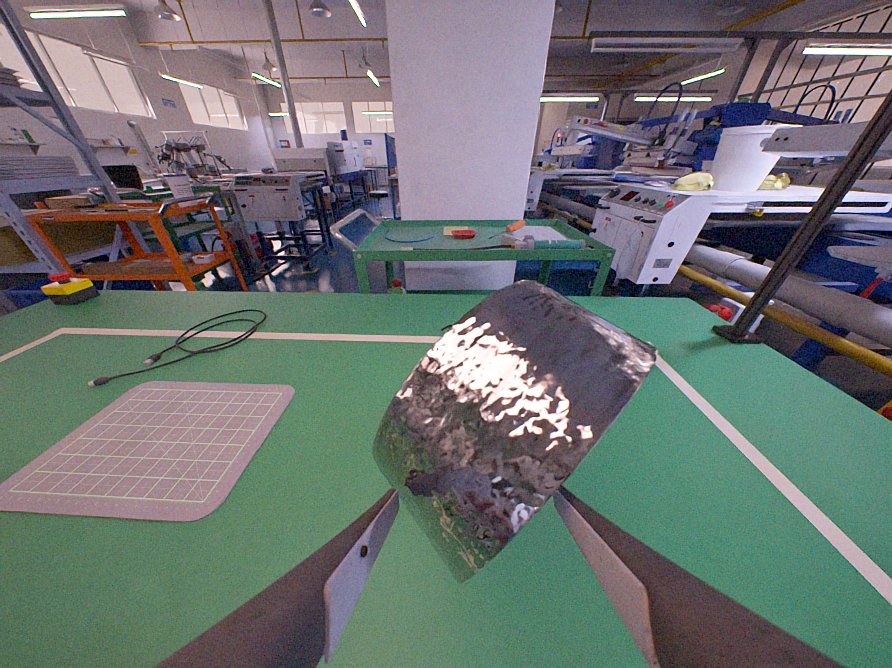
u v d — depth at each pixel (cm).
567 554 28.0
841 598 24.8
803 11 565.8
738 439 39.1
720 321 67.1
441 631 23.5
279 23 640.5
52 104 163.1
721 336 61.6
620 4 619.4
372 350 57.9
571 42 666.8
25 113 476.1
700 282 130.5
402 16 96.1
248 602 5.2
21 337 63.0
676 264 136.9
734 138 124.8
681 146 257.7
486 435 9.1
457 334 10.8
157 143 705.6
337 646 22.7
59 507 31.7
